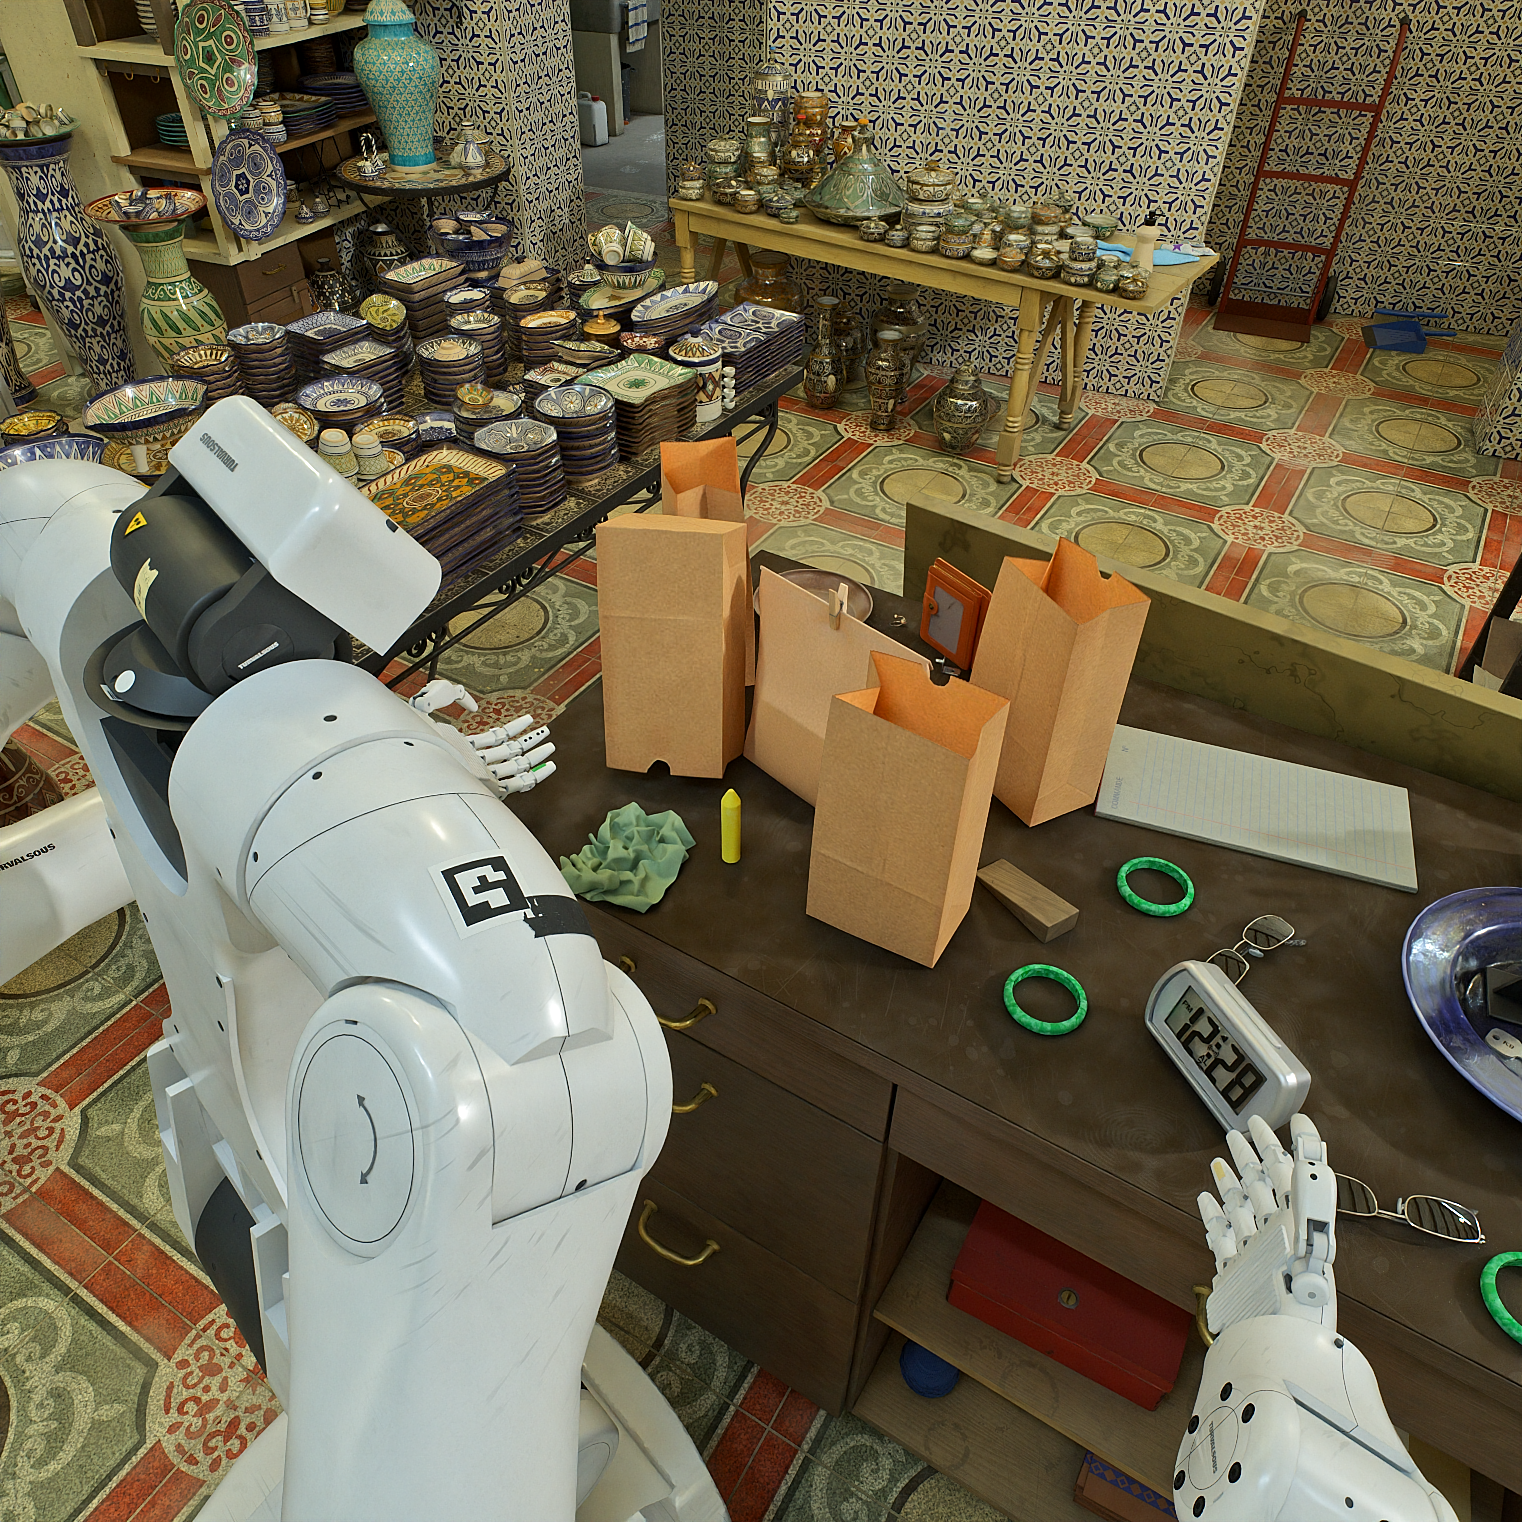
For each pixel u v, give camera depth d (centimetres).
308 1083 37.7
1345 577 329.2
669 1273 154.5
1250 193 459.7
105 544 52.2
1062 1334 124.6
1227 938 102.6
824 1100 107.0
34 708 64.4
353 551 44.7
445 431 229.9
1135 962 100.4
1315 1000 97.5
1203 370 444.3
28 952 70.7
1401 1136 87.8
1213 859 110.2
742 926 103.0
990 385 430.7
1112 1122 88.4
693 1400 160.3
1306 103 437.0
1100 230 351.6
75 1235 177.2
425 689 104.5
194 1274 172.8
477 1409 33.9
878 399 390.0
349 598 45.6
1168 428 403.9
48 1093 196.1
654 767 119.4
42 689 63.9
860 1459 154.9
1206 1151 86.6
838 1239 121.4
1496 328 474.6
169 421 200.5
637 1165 40.1
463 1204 33.8
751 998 98.7
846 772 92.1
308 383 243.8
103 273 362.9
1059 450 389.6
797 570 144.7
